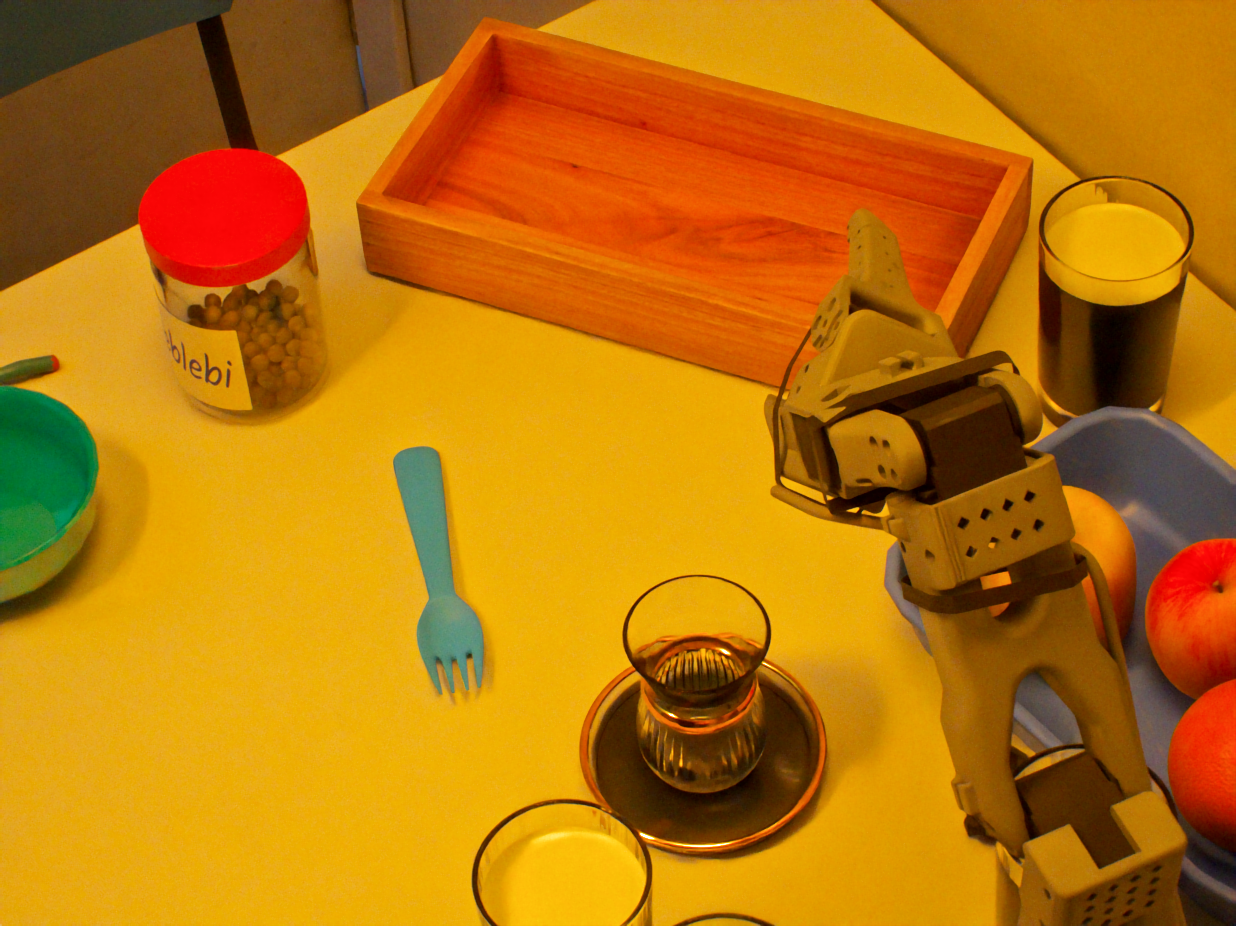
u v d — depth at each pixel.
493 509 1.462
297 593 1.435
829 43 1.670
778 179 1.587
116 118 2.421
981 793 1.012
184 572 1.447
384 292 1.563
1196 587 1.326
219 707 1.393
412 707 1.387
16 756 1.381
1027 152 1.605
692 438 1.485
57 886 1.333
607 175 1.596
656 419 1.495
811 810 1.337
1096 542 1.340
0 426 1.476
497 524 1.456
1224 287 1.578
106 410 1.520
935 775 1.346
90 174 2.441
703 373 1.513
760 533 1.443
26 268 2.464
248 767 1.370
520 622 1.416
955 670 1.005
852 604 1.412
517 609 1.421
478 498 1.467
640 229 1.567
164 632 1.424
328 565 1.445
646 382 1.511
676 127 1.605
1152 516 1.429
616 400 1.505
